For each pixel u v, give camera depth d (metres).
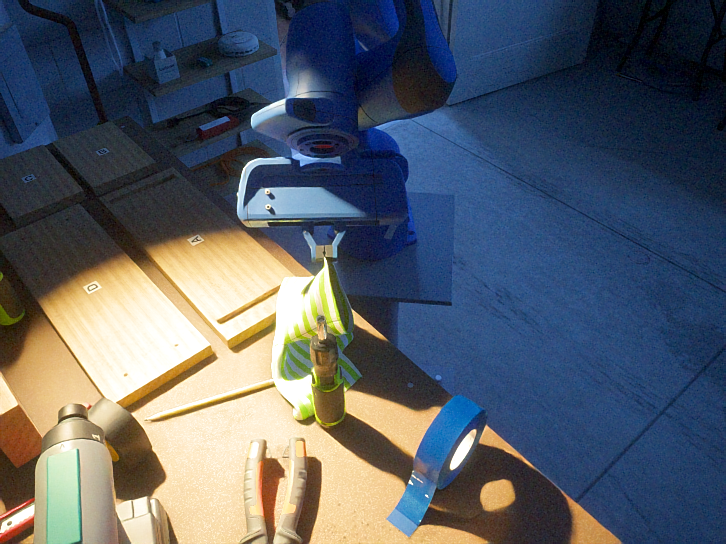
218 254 0.944
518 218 2.454
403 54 0.739
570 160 2.745
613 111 3.050
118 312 0.859
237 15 2.150
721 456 1.688
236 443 0.728
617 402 1.820
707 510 1.579
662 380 1.874
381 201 0.728
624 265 2.246
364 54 0.794
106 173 1.108
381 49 0.772
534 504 0.667
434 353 1.966
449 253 1.253
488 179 2.651
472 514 0.661
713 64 3.336
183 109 2.202
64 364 0.818
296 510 0.645
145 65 1.971
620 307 2.096
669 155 2.759
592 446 1.717
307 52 0.730
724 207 2.481
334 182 0.732
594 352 1.957
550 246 2.329
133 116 2.093
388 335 1.433
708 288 2.153
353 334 0.847
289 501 0.649
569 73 3.354
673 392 1.842
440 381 1.871
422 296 1.166
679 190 2.569
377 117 0.809
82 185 1.116
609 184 2.609
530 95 3.183
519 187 2.605
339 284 0.743
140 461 0.707
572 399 1.831
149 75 1.919
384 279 1.201
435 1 2.862
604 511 1.582
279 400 0.771
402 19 0.764
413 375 0.795
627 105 3.090
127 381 0.773
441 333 2.026
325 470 0.701
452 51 2.913
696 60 3.394
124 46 1.951
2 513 0.671
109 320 0.849
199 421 0.751
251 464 0.677
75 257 0.945
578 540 0.639
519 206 2.510
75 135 1.206
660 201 2.517
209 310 0.859
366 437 0.731
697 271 2.216
